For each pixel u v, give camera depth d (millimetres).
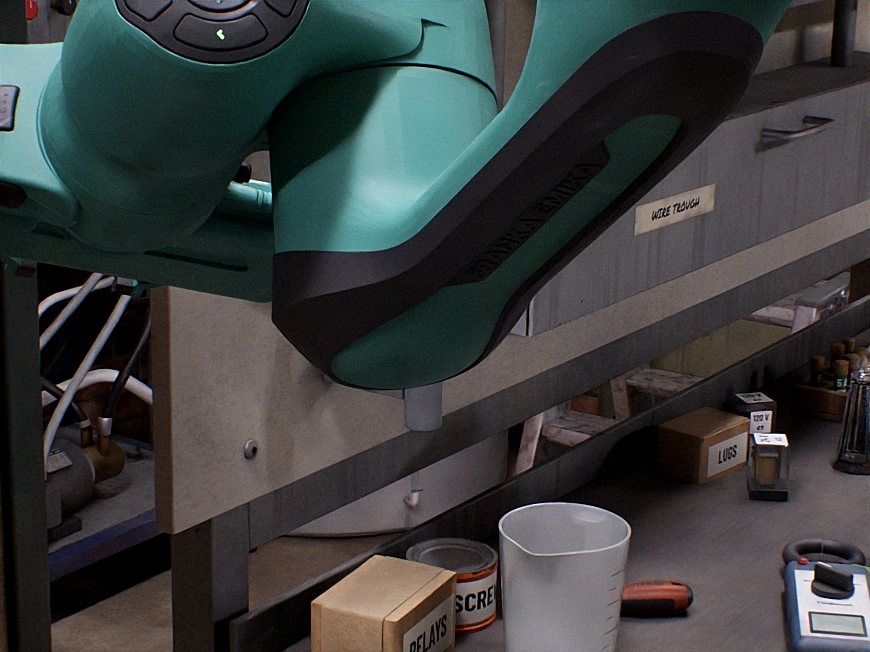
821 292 2739
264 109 722
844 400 1890
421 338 721
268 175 1282
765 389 2001
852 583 1415
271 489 1348
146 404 4293
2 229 878
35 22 3007
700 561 1549
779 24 1908
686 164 1561
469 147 663
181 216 798
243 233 879
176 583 1364
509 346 1584
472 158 658
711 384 1901
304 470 1376
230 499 1311
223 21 680
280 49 686
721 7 592
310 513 1425
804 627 1364
